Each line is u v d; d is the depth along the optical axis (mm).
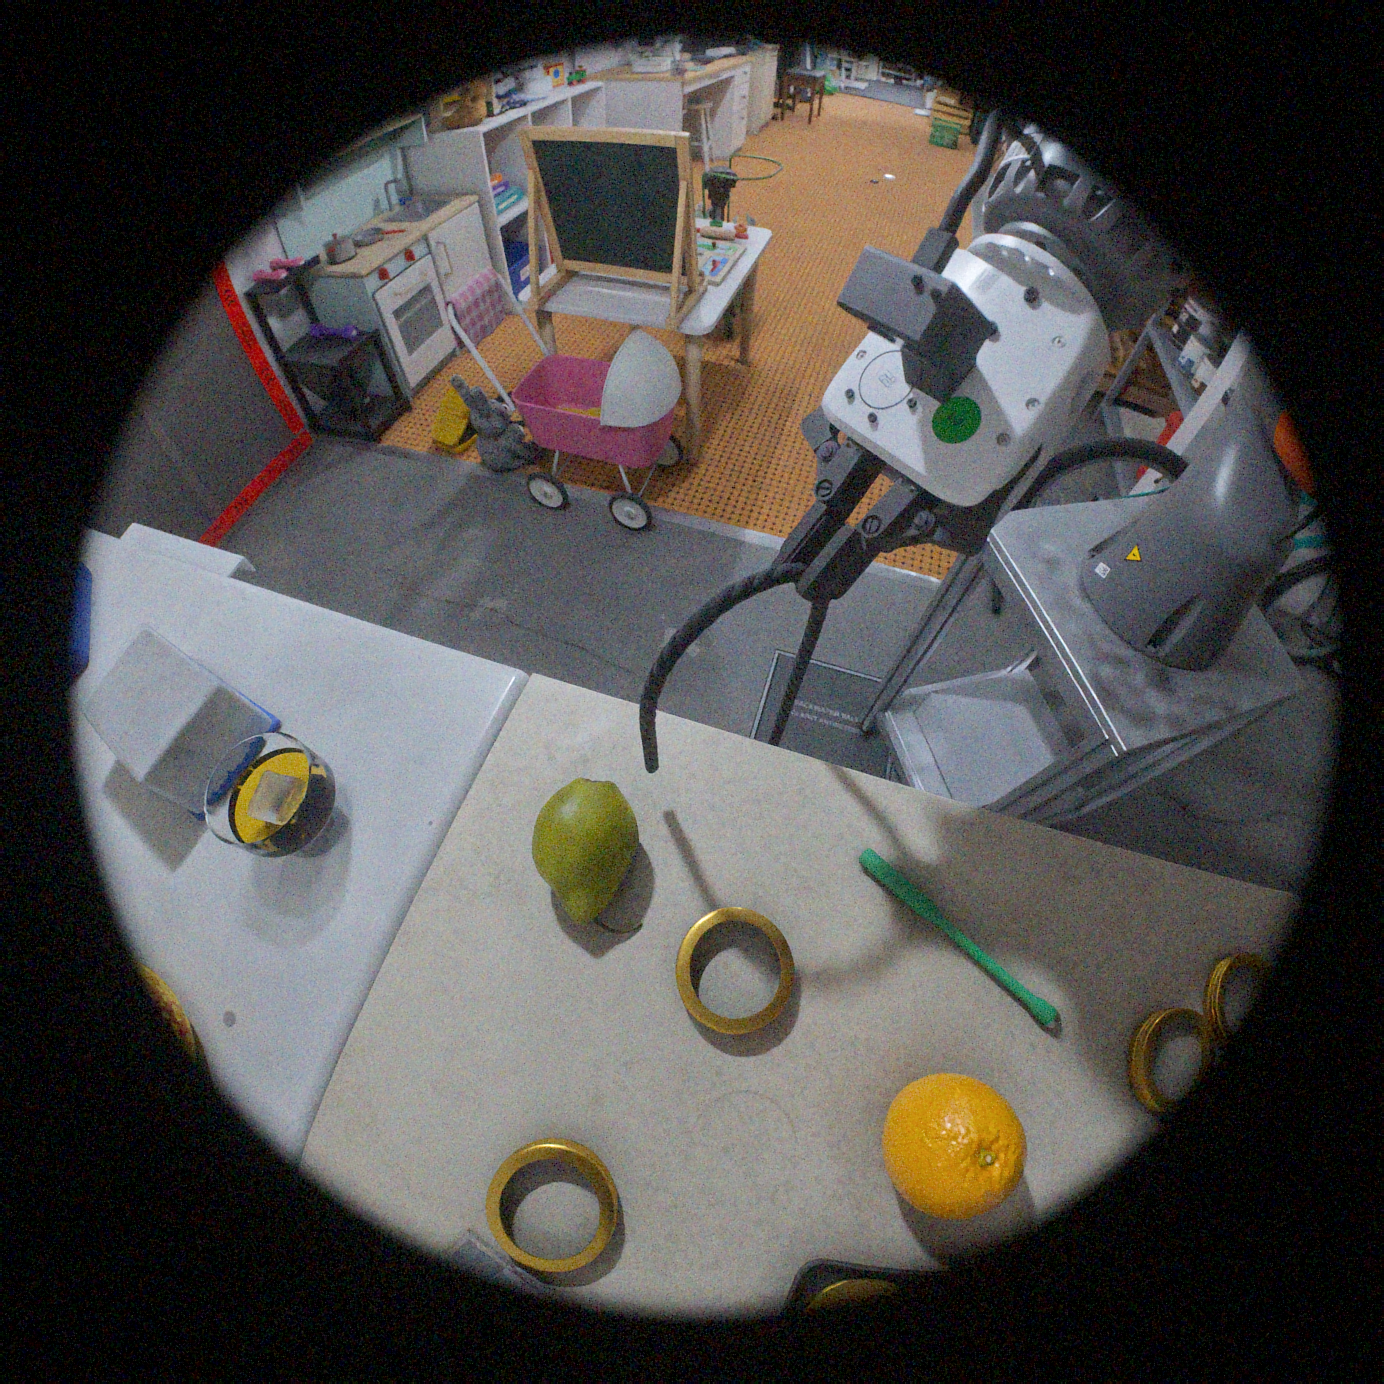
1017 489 238
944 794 1174
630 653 1503
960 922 367
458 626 1528
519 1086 310
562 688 447
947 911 370
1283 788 1353
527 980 341
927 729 1223
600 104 2356
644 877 376
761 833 394
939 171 3927
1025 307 209
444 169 1873
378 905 385
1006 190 202
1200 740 859
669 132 1089
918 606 1618
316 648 493
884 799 410
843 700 1454
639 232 1356
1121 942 359
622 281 1568
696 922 347
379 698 470
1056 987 345
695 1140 300
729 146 3615
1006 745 1125
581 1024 330
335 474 1835
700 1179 289
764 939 359
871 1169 293
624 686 1451
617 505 1662
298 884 389
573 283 1558
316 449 1905
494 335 2290
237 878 387
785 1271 263
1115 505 835
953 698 1177
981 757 1110
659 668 272
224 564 566
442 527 1714
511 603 1573
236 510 1679
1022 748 1123
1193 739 868
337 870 396
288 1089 318
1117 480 1863
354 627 506
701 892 373
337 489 1797
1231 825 1300
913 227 3139
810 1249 270
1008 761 1107
